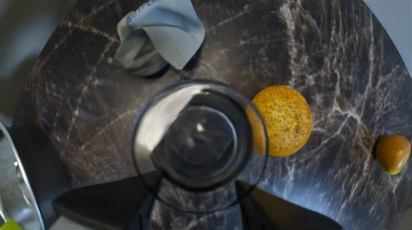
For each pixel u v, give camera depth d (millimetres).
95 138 179
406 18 130
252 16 188
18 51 206
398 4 126
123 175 181
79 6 176
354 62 196
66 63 176
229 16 187
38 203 102
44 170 137
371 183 200
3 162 135
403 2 111
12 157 161
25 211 148
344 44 195
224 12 186
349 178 196
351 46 196
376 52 200
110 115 180
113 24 180
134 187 64
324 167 193
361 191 198
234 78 187
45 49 173
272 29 189
